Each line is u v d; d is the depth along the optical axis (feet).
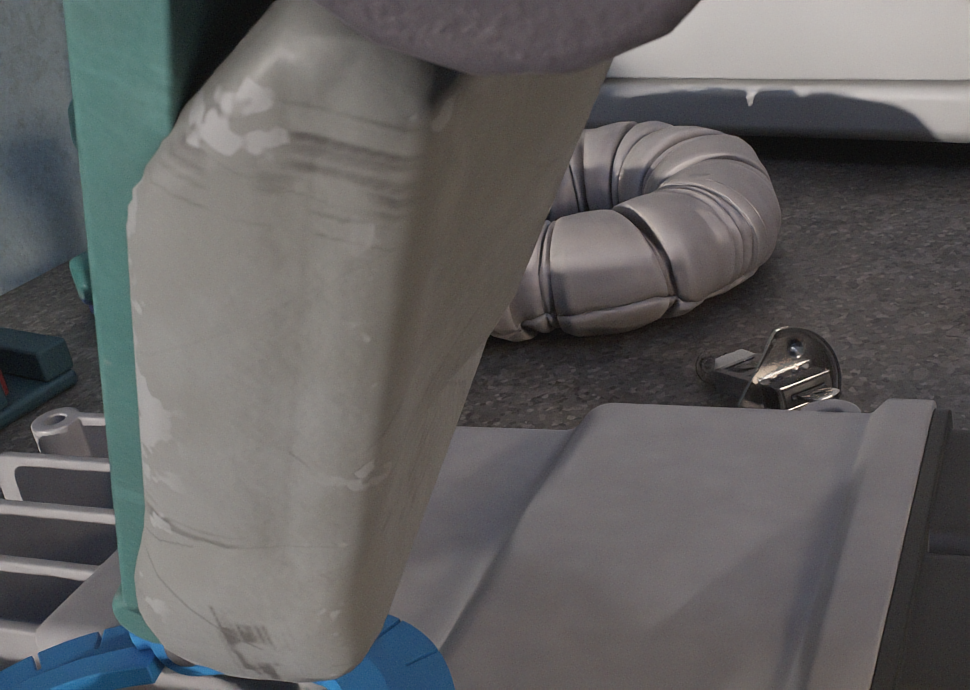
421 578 0.645
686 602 0.564
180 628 0.207
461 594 0.627
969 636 0.516
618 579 0.586
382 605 0.209
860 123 1.323
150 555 0.198
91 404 1.171
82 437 0.886
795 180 1.353
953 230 1.181
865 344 1.025
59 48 1.496
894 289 1.099
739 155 1.171
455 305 0.174
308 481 0.178
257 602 0.197
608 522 0.626
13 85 1.454
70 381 1.204
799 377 0.891
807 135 1.367
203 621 0.203
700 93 1.409
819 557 0.576
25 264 1.493
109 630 0.626
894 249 1.168
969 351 0.988
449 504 0.700
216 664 0.215
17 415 1.164
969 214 1.206
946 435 0.638
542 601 0.582
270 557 0.192
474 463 0.732
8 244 1.473
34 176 1.489
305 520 0.186
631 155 1.238
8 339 1.214
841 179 1.334
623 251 1.054
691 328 1.100
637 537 0.612
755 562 0.580
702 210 1.085
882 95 1.299
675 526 0.614
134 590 0.212
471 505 0.695
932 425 0.641
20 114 1.465
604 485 0.655
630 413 0.713
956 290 1.079
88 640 0.622
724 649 0.534
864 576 0.547
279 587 0.196
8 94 1.451
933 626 0.525
